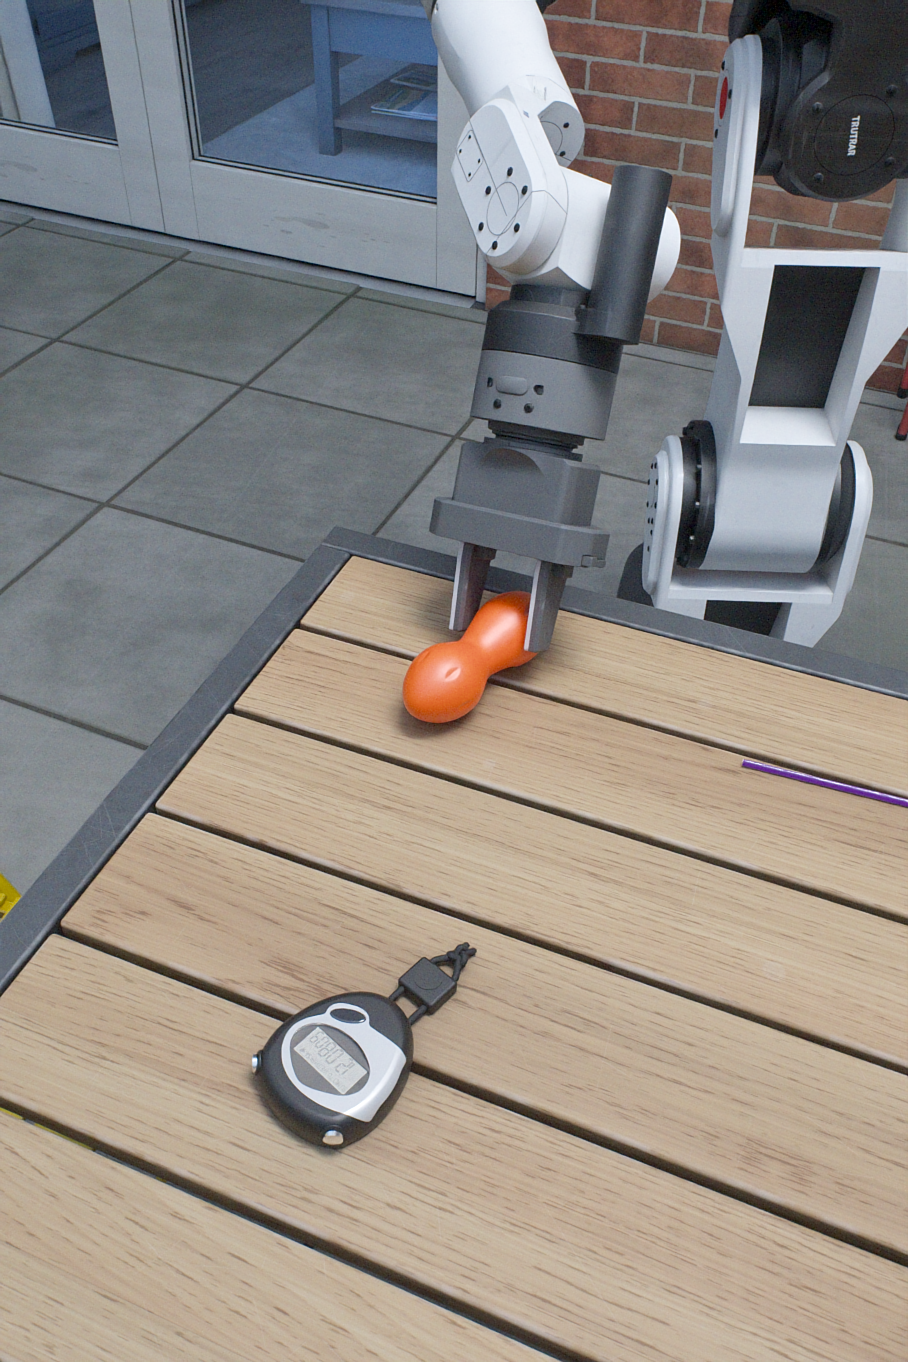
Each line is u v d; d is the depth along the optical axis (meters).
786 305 0.980
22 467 2.305
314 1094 0.543
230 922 0.636
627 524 2.188
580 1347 0.484
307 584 0.858
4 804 1.657
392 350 2.694
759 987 0.611
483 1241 0.514
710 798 0.708
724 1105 0.562
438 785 0.713
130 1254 0.508
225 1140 0.546
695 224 2.521
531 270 0.699
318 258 2.999
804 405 1.052
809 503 1.055
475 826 0.690
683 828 0.690
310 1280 0.501
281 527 2.169
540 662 0.798
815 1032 0.593
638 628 0.828
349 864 0.667
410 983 0.598
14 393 2.521
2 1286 0.498
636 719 0.760
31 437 2.388
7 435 2.392
